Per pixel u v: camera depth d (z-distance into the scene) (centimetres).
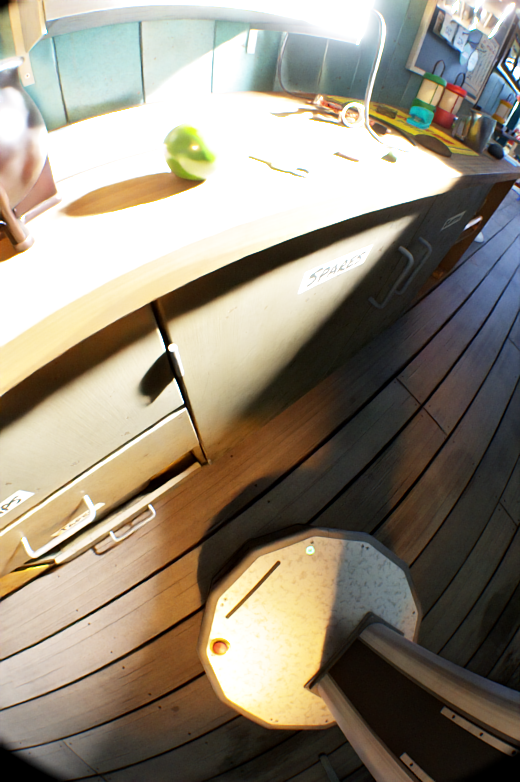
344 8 15.0
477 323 142.7
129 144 20.6
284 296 31.3
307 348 54.2
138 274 14.1
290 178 19.7
